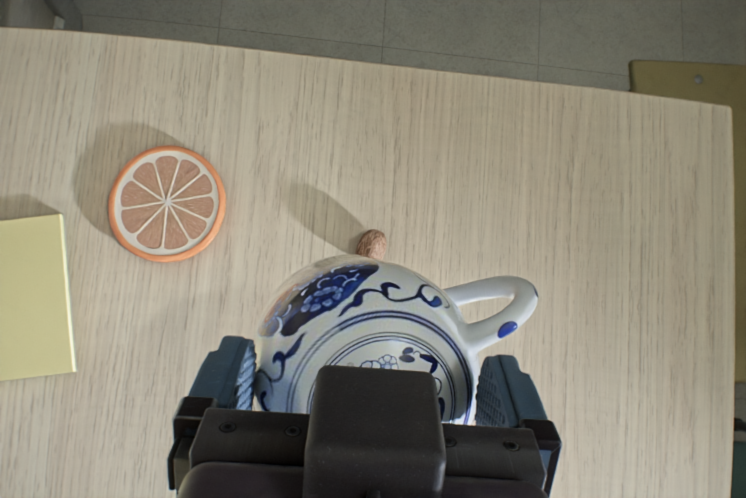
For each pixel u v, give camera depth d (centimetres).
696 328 49.7
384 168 48.7
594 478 47.4
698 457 48.4
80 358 44.6
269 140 48.0
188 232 45.8
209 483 16.5
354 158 48.6
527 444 19.0
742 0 139.2
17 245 44.4
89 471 43.7
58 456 43.6
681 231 50.6
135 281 45.7
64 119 46.6
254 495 16.3
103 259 45.6
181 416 19.7
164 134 47.2
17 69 46.7
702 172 51.5
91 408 44.3
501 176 49.6
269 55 48.9
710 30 137.1
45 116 46.5
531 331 48.3
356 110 49.1
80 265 45.4
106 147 46.7
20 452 43.3
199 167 46.5
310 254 47.2
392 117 49.3
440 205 48.8
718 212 51.2
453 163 49.3
